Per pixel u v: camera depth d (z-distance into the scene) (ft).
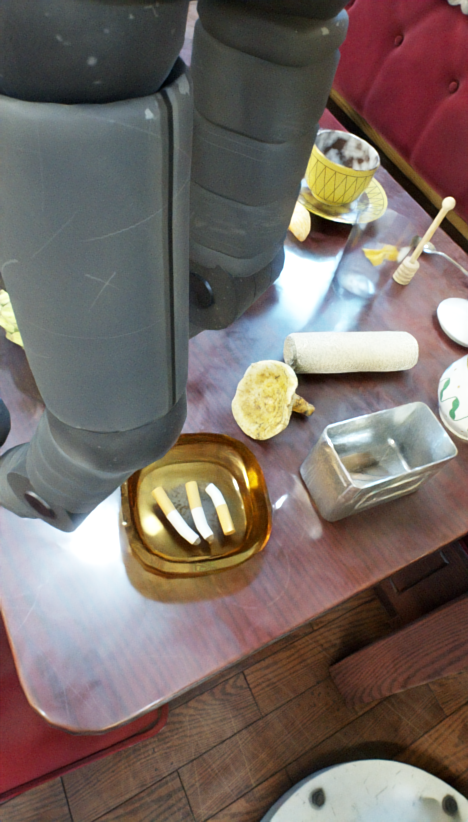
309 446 1.477
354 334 1.638
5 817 2.420
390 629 3.373
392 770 2.780
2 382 1.356
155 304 0.181
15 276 0.168
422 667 2.330
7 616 1.054
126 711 1.011
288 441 1.469
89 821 2.483
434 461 1.413
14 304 0.182
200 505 1.227
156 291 0.178
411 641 2.353
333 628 3.287
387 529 1.384
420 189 4.419
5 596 1.074
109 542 1.188
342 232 2.131
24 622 1.055
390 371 1.732
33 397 1.348
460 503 1.491
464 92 3.503
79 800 2.517
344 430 1.337
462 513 1.473
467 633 2.034
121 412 0.210
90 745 1.693
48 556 1.139
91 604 1.105
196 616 1.142
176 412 0.242
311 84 0.229
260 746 2.827
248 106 0.229
